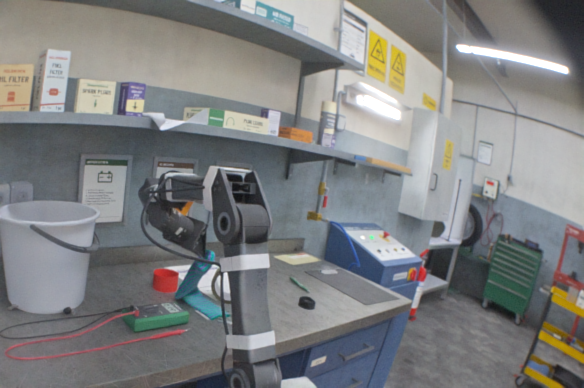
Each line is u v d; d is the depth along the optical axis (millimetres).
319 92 1656
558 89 2902
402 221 2425
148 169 1372
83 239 988
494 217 4245
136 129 1293
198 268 1077
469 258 4666
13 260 945
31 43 997
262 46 1397
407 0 3093
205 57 1316
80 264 1013
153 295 1206
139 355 885
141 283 1283
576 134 2850
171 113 1336
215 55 1332
